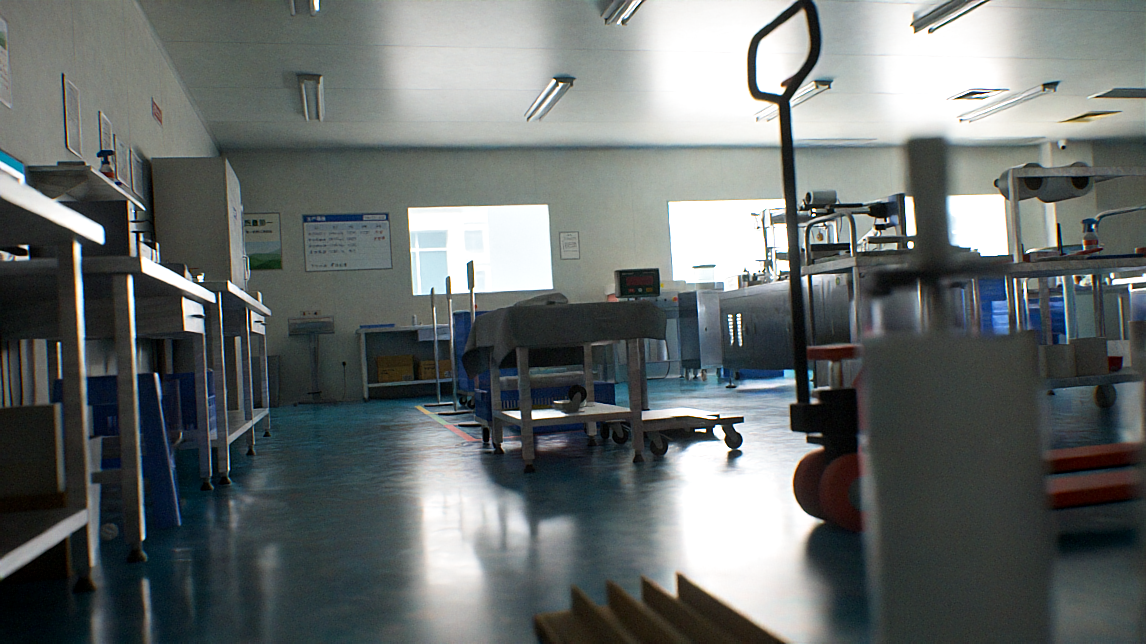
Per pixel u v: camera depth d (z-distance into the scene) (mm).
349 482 3527
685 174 11178
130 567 2244
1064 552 1861
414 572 2020
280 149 10034
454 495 3059
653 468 3414
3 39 3338
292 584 1978
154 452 2795
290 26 6371
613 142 10717
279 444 5304
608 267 10906
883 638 659
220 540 2520
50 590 2055
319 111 8350
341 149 10195
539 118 9217
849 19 6918
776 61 7884
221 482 3682
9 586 2118
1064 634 1385
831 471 2142
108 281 2479
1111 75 9022
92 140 4556
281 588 1949
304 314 9838
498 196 10616
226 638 1617
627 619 1440
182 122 7463
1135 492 2105
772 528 2252
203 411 3547
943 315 666
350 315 10174
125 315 2311
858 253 3902
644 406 5004
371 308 10231
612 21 6516
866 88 8960
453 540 2335
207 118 8620
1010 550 609
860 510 2142
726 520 2382
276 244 10004
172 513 2789
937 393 616
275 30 6431
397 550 2256
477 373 4289
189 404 3810
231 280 5990
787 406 5839
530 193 10708
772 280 7961
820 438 2204
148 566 2244
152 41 6329
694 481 3052
